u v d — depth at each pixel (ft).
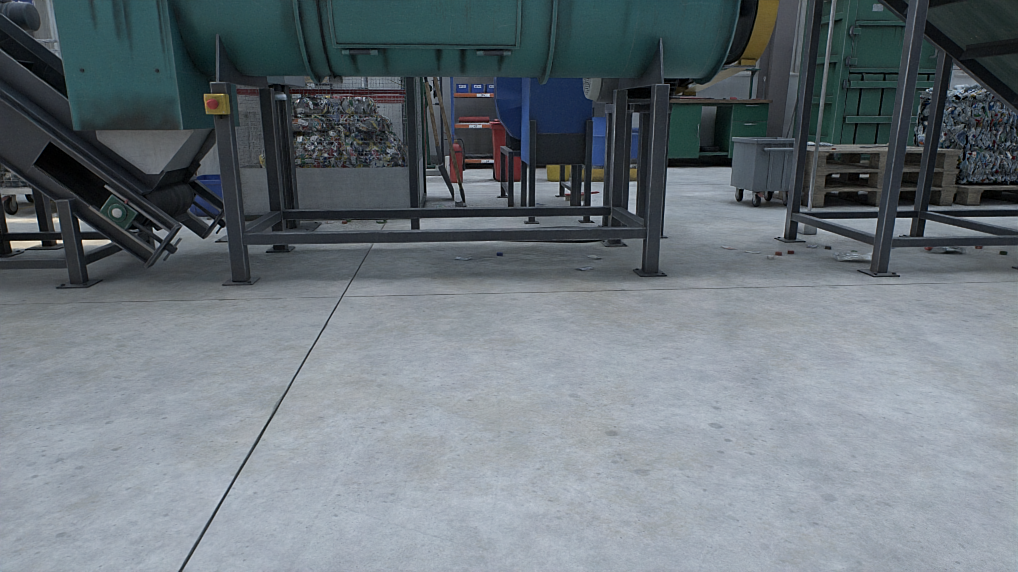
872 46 23.875
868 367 5.995
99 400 5.300
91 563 3.384
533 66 9.194
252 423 4.909
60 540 3.566
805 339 6.735
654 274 9.332
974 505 3.887
